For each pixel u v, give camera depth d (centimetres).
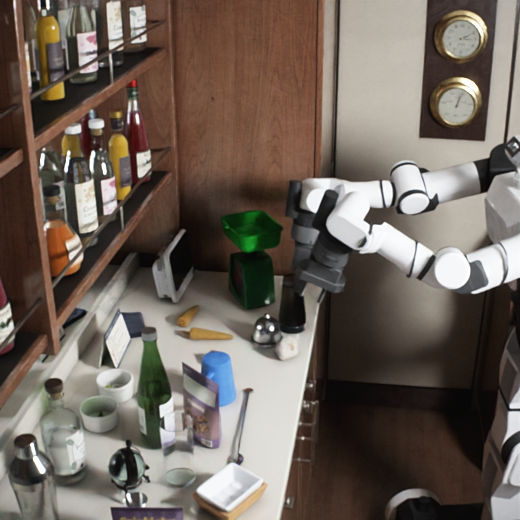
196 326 219.8
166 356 205.6
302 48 219.5
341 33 275.0
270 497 157.0
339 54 278.4
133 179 223.9
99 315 218.1
